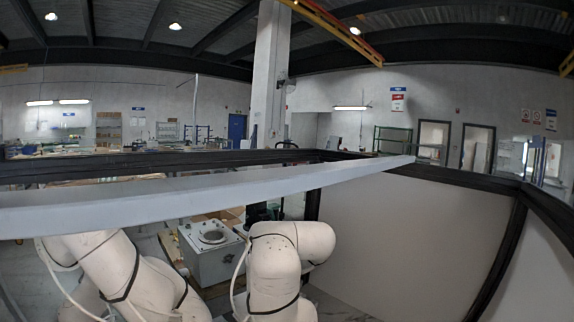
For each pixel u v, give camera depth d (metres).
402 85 5.948
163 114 8.643
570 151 1.828
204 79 9.640
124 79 7.152
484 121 4.104
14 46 2.989
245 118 11.692
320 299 0.731
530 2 1.229
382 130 6.649
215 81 10.046
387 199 0.595
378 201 0.616
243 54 8.630
